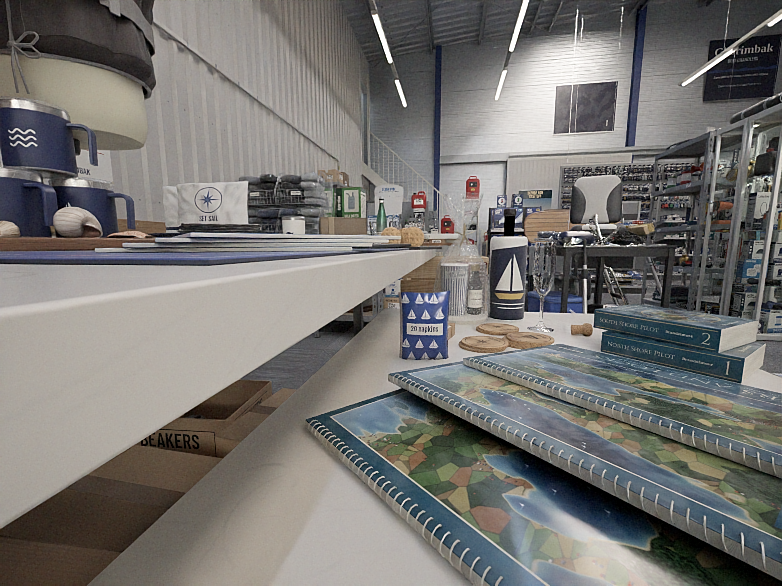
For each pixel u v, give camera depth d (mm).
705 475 290
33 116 528
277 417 453
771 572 206
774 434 352
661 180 7540
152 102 2974
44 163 541
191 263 142
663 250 2299
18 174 511
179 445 1027
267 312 107
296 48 5637
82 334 53
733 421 379
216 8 3741
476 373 535
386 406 458
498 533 255
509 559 234
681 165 7438
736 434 347
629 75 9066
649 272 7630
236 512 291
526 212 5990
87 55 650
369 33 8840
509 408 407
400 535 267
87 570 493
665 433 356
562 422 377
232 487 322
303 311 134
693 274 3414
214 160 3760
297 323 129
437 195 9345
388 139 10346
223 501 304
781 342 2714
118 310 59
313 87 6294
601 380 500
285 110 5245
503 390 466
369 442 374
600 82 9175
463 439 379
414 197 5589
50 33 618
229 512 291
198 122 3513
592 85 9216
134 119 735
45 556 516
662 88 8980
